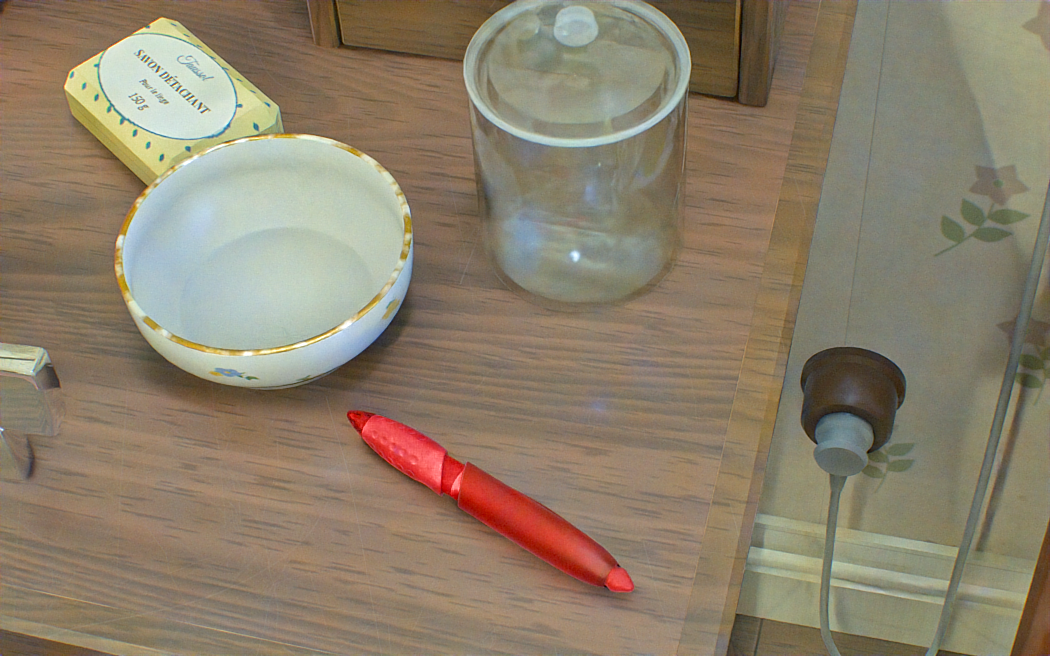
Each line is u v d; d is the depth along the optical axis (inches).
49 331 29.07
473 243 29.84
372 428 26.94
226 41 33.18
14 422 25.97
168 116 30.31
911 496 53.38
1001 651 57.16
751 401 27.63
